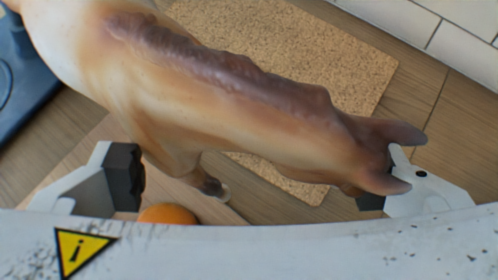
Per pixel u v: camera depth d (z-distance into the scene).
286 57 0.552
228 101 0.091
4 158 0.411
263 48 0.555
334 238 0.080
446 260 0.074
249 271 0.070
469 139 0.523
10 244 0.064
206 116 0.095
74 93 0.479
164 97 0.102
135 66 0.105
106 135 0.437
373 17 0.599
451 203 0.103
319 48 0.567
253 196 0.447
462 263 0.073
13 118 0.422
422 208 0.114
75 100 0.474
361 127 0.094
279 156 0.093
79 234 0.070
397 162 0.123
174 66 0.097
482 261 0.073
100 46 0.111
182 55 0.095
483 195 0.480
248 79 0.090
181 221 0.374
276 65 0.543
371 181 0.092
